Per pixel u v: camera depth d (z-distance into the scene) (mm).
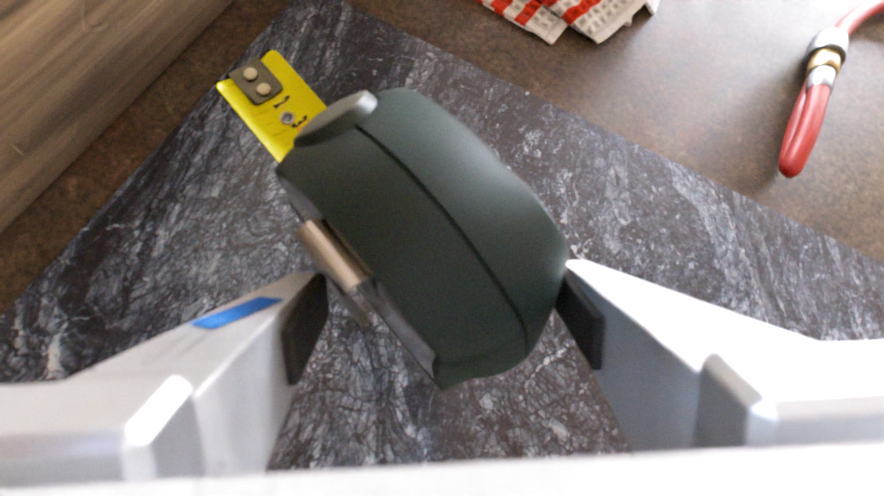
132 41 271
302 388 245
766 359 54
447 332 93
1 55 213
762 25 395
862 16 389
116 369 67
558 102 338
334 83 317
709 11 393
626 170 322
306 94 170
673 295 90
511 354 106
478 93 329
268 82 172
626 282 100
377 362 255
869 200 342
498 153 313
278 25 328
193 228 268
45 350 237
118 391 53
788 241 318
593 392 264
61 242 258
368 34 335
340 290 98
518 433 251
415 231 93
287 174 107
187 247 264
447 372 105
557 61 352
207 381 62
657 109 347
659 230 308
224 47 318
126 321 246
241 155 289
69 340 240
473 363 100
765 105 362
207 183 279
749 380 50
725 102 358
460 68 335
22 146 242
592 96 344
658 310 82
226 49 317
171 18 289
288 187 118
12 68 220
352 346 256
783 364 53
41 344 237
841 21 386
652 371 72
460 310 94
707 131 346
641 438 77
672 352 66
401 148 98
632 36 371
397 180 95
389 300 97
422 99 110
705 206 320
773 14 401
